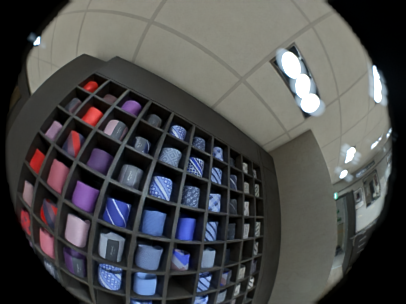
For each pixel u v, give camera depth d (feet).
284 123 2.493
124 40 1.343
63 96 0.671
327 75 1.131
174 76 2.030
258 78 1.809
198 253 0.950
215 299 0.616
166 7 0.918
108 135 0.954
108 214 0.713
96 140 0.979
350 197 2.775
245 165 2.158
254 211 1.712
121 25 1.058
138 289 0.439
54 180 0.469
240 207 1.626
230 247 1.351
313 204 1.638
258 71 1.700
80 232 0.464
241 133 2.534
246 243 1.477
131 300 0.303
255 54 1.462
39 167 0.360
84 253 0.358
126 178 0.995
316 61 1.062
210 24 1.179
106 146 1.092
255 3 0.688
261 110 2.367
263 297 0.774
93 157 0.813
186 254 0.991
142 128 1.351
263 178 2.321
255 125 2.743
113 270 0.516
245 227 1.501
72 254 0.311
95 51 1.364
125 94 1.245
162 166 1.246
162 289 0.532
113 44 1.358
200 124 1.823
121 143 1.012
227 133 2.173
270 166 2.840
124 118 1.237
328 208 1.244
